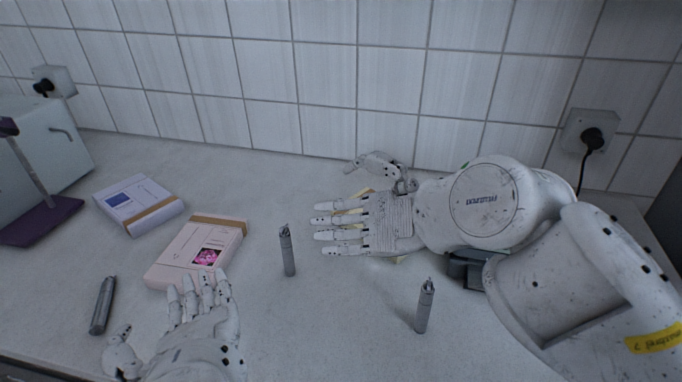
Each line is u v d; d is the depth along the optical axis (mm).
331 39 802
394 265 683
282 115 946
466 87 792
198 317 389
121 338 363
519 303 269
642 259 246
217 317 362
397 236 395
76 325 590
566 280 247
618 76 711
